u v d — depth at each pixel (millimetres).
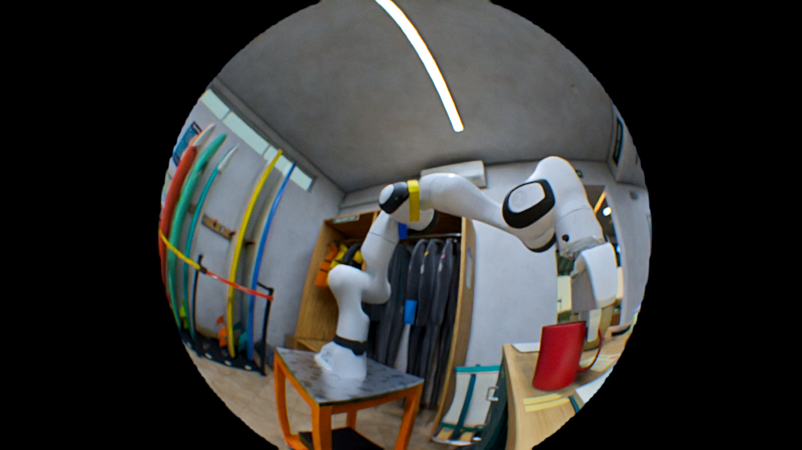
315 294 1975
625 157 656
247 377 781
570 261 4057
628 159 620
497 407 252
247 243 1563
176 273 597
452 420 684
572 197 202
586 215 177
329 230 2261
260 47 563
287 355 470
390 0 446
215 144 877
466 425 620
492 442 136
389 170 2623
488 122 1600
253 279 1284
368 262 642
